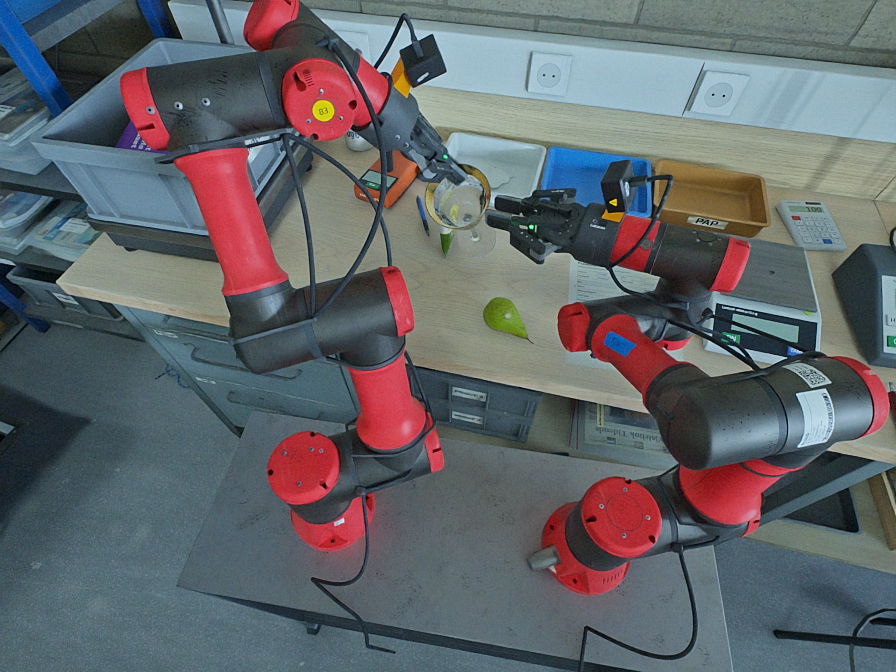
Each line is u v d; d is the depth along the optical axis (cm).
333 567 70.0
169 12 116.6
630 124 109.3
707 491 52.9
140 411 177.3
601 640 64.7
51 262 153.4
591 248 56.3
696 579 69.1
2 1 82.6
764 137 104.7
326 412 131.4
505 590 68.2
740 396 38.2
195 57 100.8
